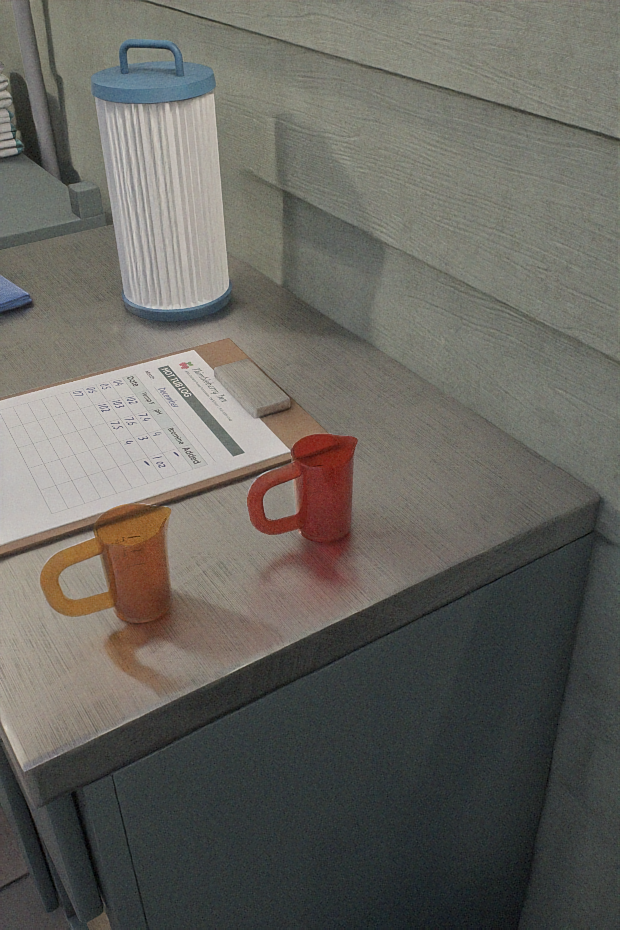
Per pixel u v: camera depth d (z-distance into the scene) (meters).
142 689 0.576
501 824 0.927
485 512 0.714
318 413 0.839
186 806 0.626
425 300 0.859
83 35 1.357
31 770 0.531
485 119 0.718
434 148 0.777
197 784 0.621
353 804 0.748
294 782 0.685
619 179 0.628
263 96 0.983
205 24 1.045
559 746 0.905
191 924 0.700
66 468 0.767
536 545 0.712
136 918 0.657
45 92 1.523
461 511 0.716
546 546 0.721
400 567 0.664
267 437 0.799
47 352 0.948
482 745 0.822
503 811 0.915
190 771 0.610
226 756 0.624
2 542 0.689
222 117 1.072
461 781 0.833
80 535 0.702
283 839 0.714
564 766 0.907
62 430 0.815
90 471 0.762
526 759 0.886
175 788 0.610
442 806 0.836
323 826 0.738
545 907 1.038
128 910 0.647
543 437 0.776
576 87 0.627
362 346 0.944
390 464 0.770
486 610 0.717
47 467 0.769
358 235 0.921
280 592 0.645
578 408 0.732
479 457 0.776
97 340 0.968
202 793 0.629
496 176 0.725
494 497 0.730
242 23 0.963
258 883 0.725
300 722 0.652
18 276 1.111
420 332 0.879
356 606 0.632
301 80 0.915
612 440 0.711
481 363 0.817
